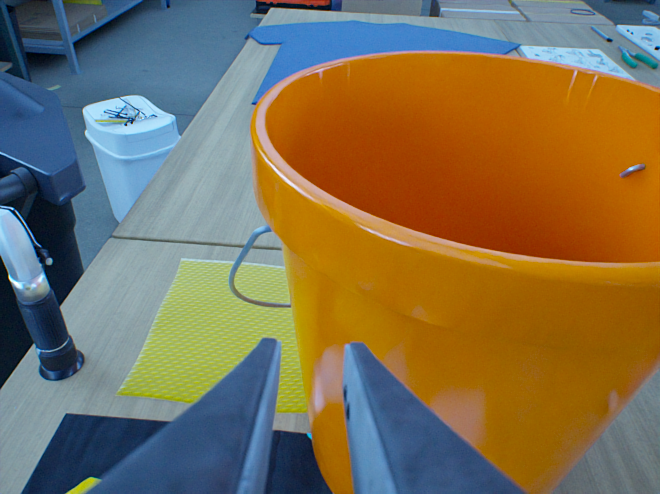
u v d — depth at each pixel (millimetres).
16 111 728
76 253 914
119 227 663
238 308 552
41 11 3727
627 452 434
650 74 1247
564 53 1365
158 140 1783
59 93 3128
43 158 643
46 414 442
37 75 3352
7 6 3054
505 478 62
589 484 410
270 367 104
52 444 419
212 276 592
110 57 3704
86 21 3685
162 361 490
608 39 1461
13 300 827
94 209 2143
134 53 3801
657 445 441
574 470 419
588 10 3206
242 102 1016
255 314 545
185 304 553
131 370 481
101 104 1887
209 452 64
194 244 641
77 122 2812
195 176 776
